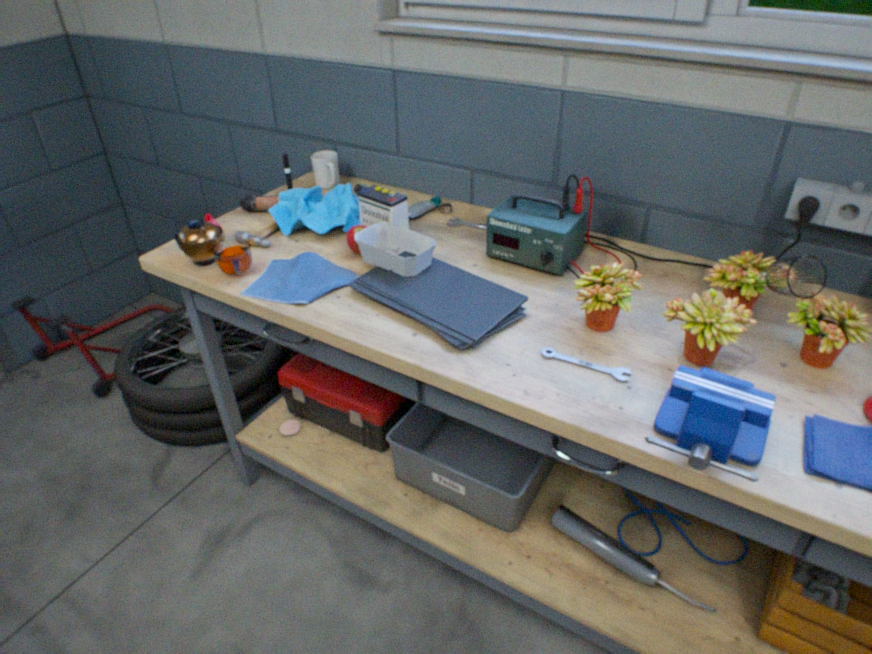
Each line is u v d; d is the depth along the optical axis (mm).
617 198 1509
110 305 2928
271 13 1790
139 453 2192
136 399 2107
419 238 1417
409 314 1258
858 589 1417
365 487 1736
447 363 1155
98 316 2889
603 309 1148
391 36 1610
